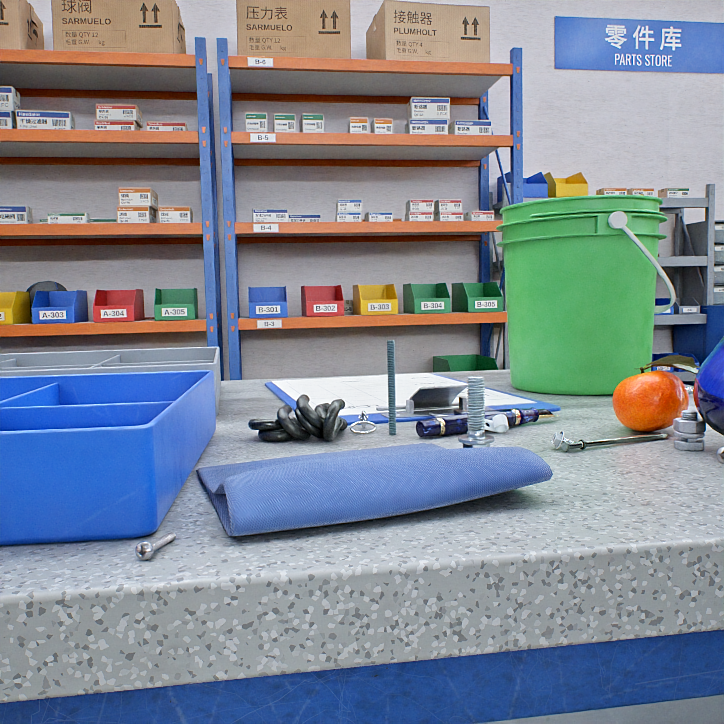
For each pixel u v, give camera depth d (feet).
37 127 8.647
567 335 2.336
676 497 1.144
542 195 10.028
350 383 2.757
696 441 1.491
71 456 0.975
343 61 8.825
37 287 9.347
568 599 0.918
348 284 10.622
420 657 0.894
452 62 9.034
